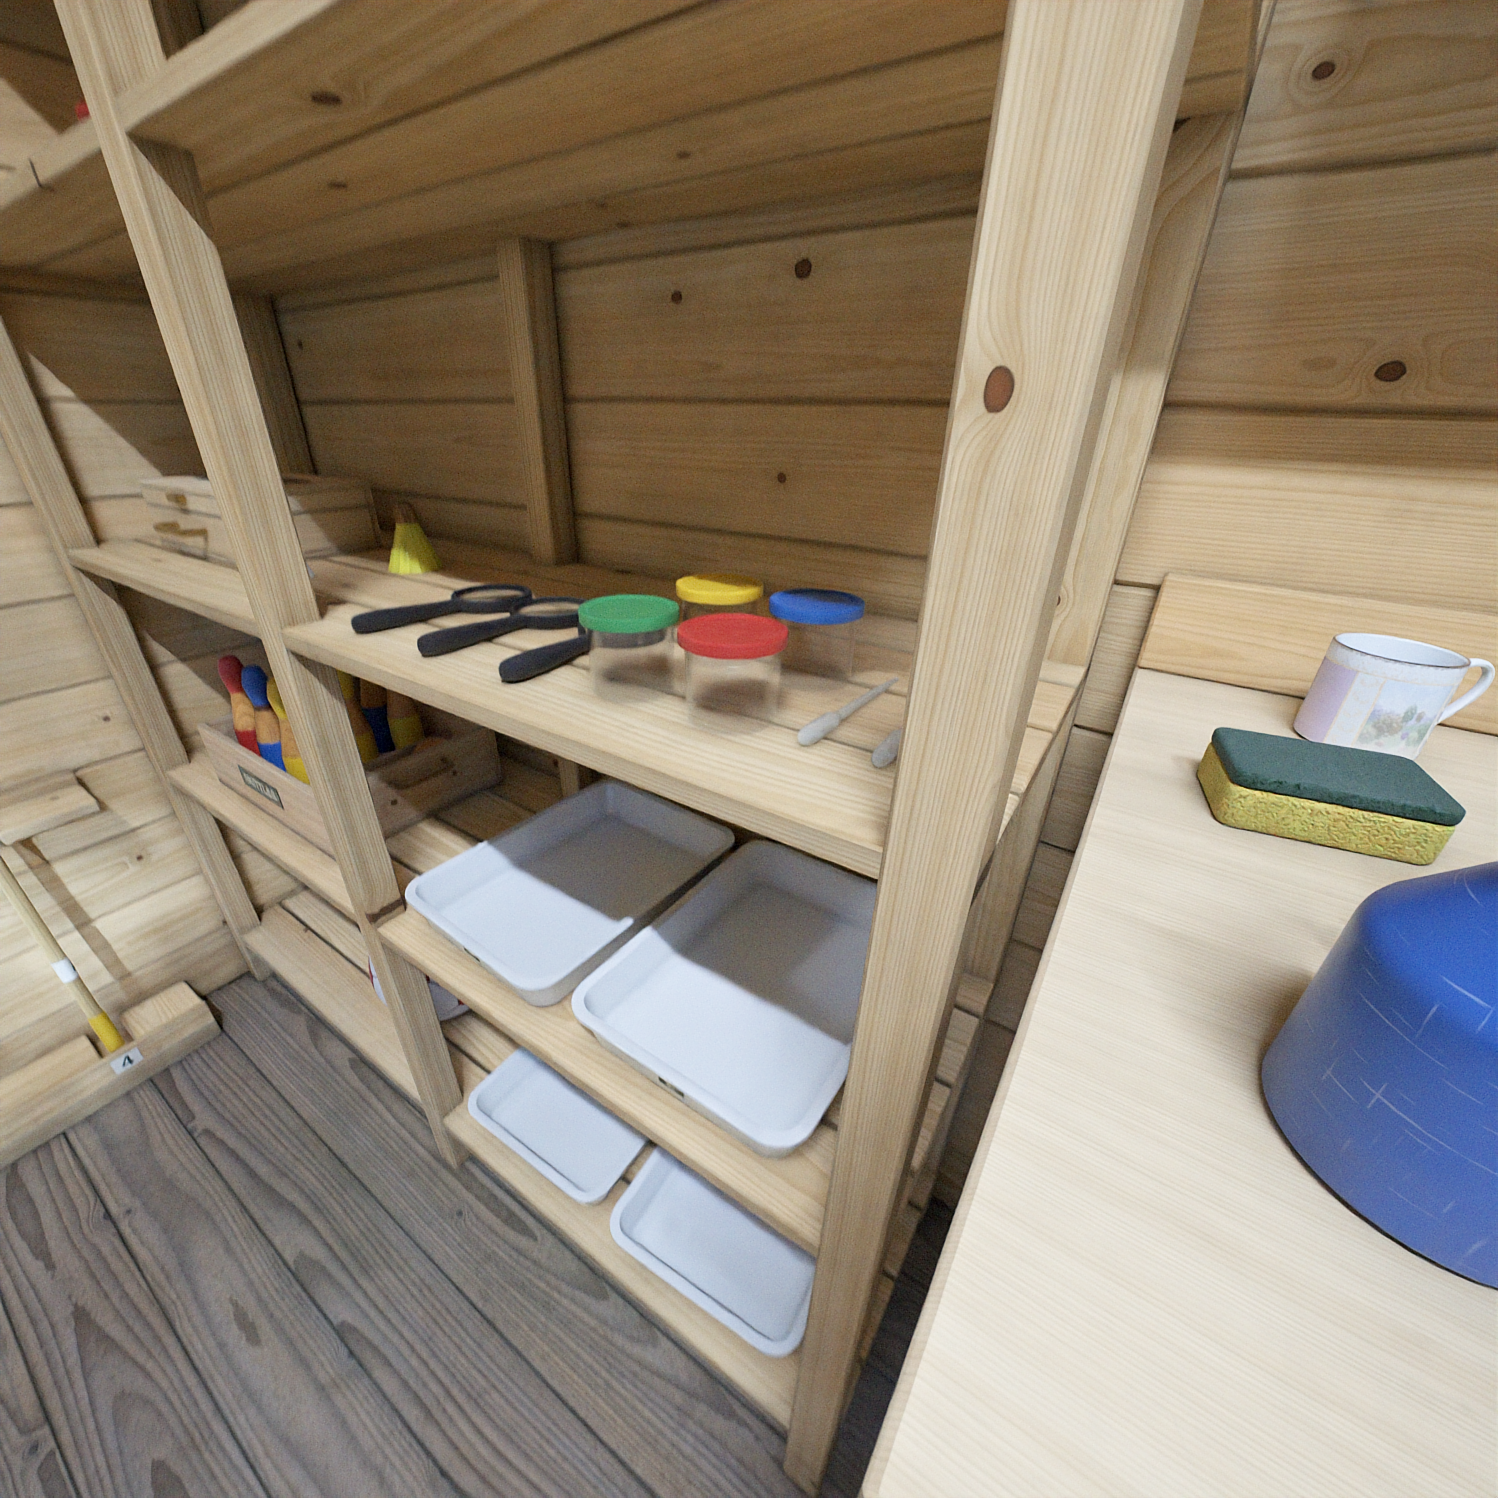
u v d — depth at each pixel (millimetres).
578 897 848
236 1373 806
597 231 677
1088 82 170
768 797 355
